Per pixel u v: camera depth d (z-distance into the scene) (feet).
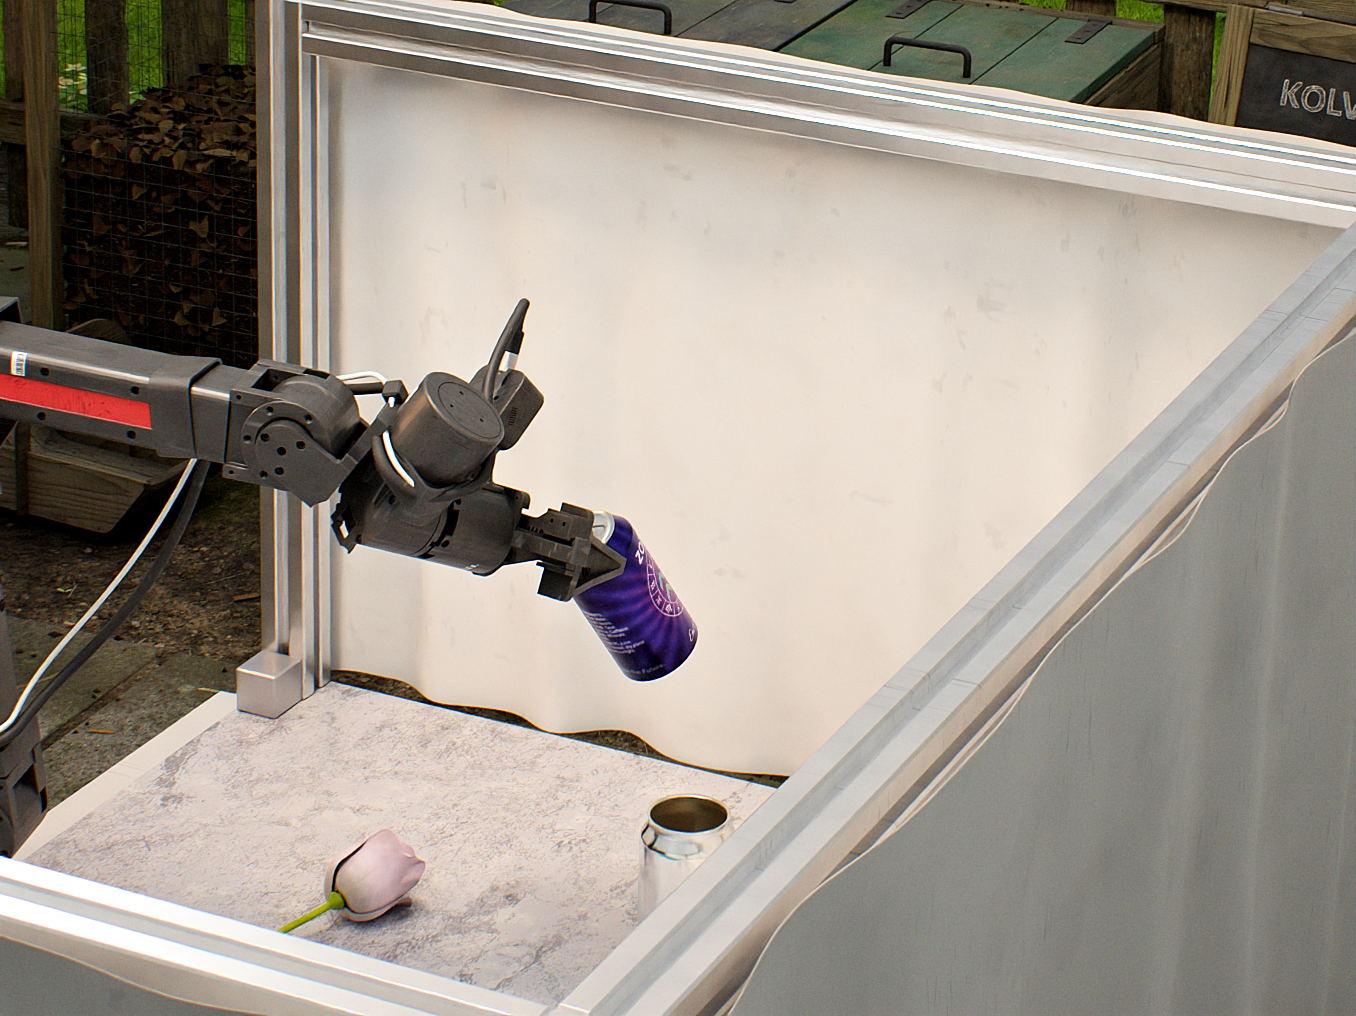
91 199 18.105
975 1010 5.282
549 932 8.291
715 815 8.108
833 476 8.758
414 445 7.435
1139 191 8.043
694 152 8.679
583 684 9.225
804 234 8.617
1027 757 5.384
